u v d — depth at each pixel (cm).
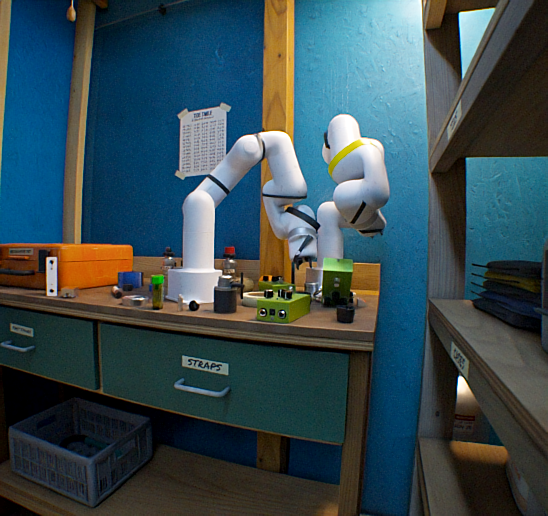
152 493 100.7
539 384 27.5
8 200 126.9
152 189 146.3
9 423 127.0
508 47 28.2
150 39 146.5
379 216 79.8
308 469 125.7
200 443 141.1
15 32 123.8
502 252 103.3
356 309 78.2
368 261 117.7
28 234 136.2
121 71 152.1
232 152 92.0
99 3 145.6
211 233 87.1
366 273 115.9
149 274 144.8
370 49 115.4
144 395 76.4
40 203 141.2
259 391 67.0
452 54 79.0
